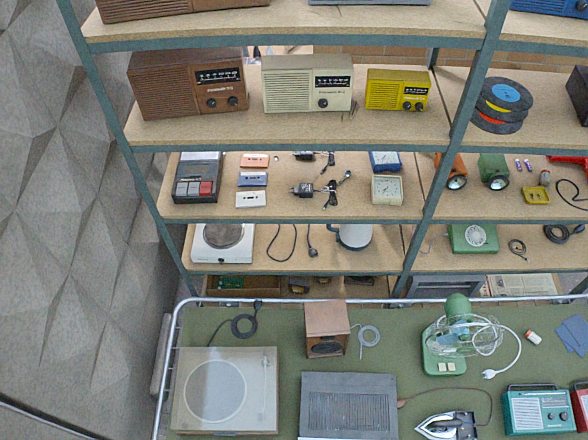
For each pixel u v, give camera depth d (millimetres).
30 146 931
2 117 839
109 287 1387
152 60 1046
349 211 1380
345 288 2030
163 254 1992
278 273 1689
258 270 1674
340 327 1413
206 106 1140
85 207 1210
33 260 967
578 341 1573
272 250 1720
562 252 1680
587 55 854
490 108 1161
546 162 1503
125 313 1521
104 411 1337
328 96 1117
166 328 1941
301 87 1095
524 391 1414
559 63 2440
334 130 1117
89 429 1231
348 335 1413
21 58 915
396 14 870
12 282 889
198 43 874
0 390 840
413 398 1486
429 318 1674
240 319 1690
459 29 834
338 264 1675
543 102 1189
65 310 1126
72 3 1114
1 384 842
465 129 1051
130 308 1552
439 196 1273
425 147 1112
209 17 876
